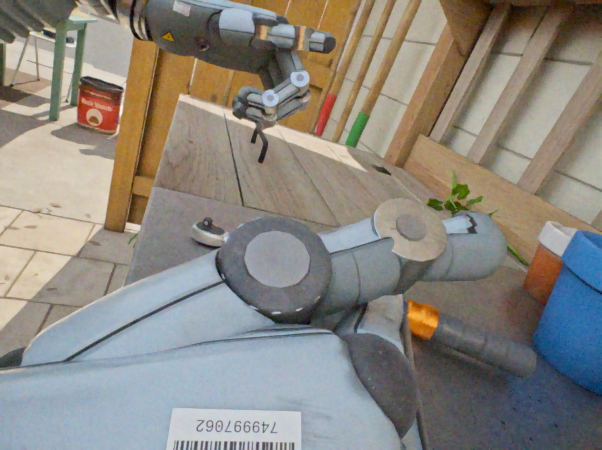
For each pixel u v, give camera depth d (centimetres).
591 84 59.4
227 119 79.9
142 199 183.5
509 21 83.8
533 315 44.6
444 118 90.7
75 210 188.1
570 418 29.4
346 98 159.4
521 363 29.5
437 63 91.5
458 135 91.4
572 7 66.1
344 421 5.2
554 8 68.5
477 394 28.0
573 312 33.6
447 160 85.8
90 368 5.1
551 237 46.7
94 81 291.8
